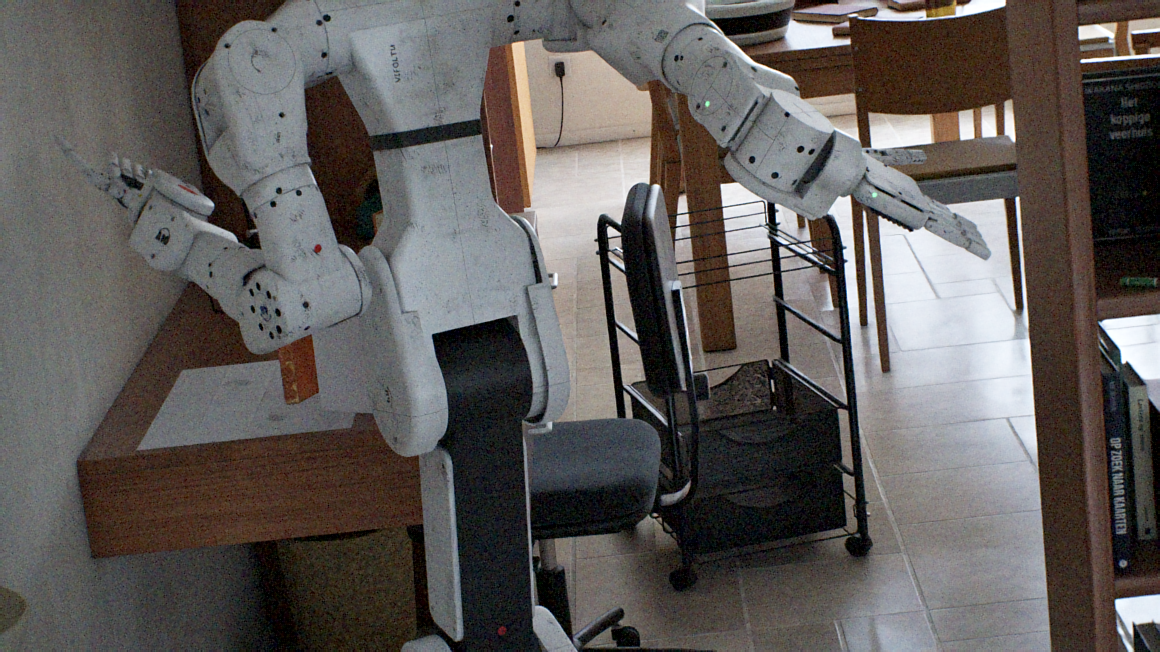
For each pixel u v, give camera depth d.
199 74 3.178
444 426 3.252
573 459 4.489
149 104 4.443
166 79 4.633
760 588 5.108
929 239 7.818
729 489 5.525
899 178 2.830
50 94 3.689
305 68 3.152
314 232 3.115
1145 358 6.347
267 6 4.810
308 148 4.875
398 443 3.272
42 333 3.485
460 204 3.242
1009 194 6.438
